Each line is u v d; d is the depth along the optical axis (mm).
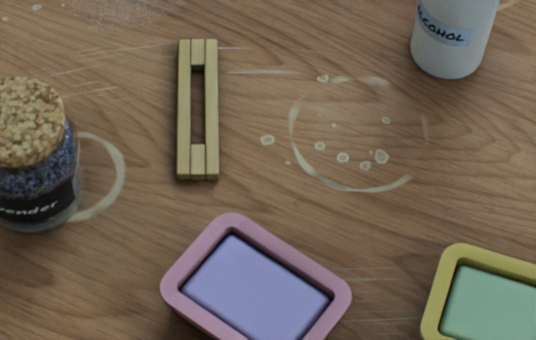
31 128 635
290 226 702
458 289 649
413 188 721
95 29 788
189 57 766
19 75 763
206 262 655
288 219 705
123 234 695
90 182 716
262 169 726
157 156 729
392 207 712
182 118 736
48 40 781
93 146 731
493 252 659
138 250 689
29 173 659
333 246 695
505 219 710
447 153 737
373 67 776
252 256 657
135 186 715
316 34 791
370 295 677
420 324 667
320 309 640
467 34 726
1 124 635
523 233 704
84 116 745
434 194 719
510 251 697
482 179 726
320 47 784
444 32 728
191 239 695
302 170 726
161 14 797
